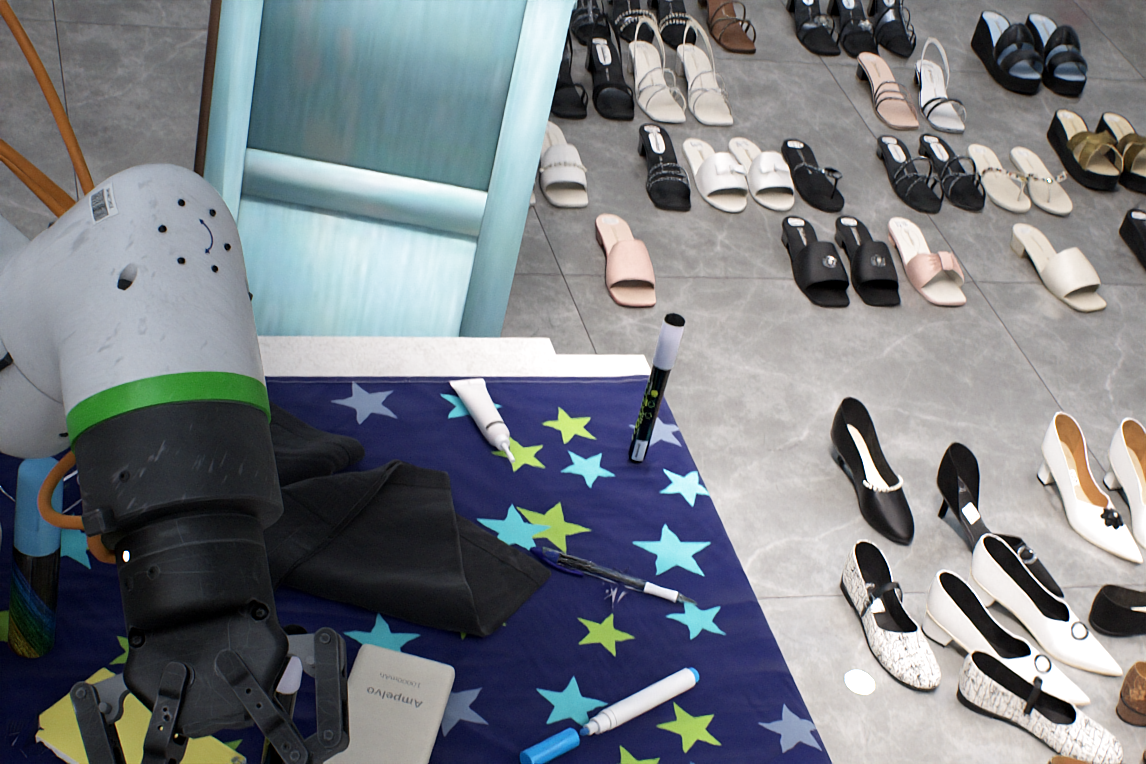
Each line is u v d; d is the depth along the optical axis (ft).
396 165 7.685
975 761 8.948
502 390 5.456
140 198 3.398
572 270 11.451
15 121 11.535
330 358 5.424
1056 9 15.731
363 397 5.312
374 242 7.893
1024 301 12.156
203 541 3.274
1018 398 11.310
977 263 12.404
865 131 13.494
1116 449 10.629
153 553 3.270
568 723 4.522
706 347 11.104
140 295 3.342
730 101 13.455
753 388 10.882
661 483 5.270
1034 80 14.320
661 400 5.193
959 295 12.006
